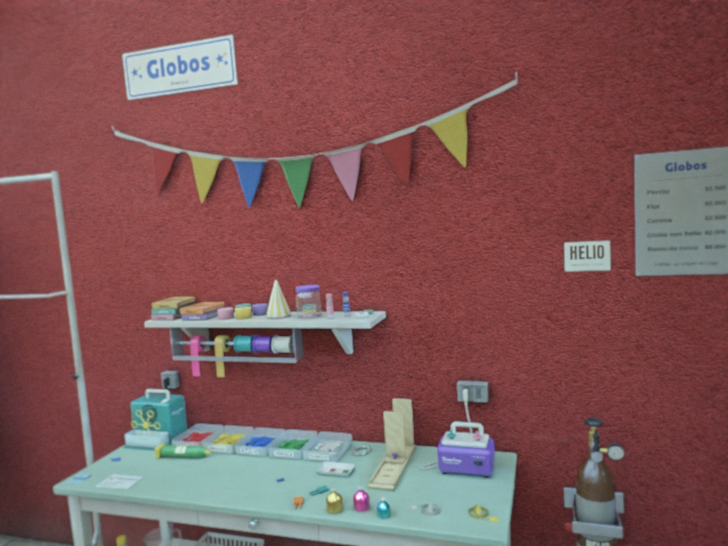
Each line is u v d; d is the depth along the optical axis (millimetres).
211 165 2592
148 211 2767
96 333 2963
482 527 1800
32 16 2832
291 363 2626
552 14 2101
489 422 2368
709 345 2077
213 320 2508
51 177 2532
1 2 2880
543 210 2196
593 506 2079
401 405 2405
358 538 1928
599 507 2072
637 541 2244
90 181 2852
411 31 2267
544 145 2165
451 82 2243
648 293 2117
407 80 2296
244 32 2491
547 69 2129
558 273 2208
